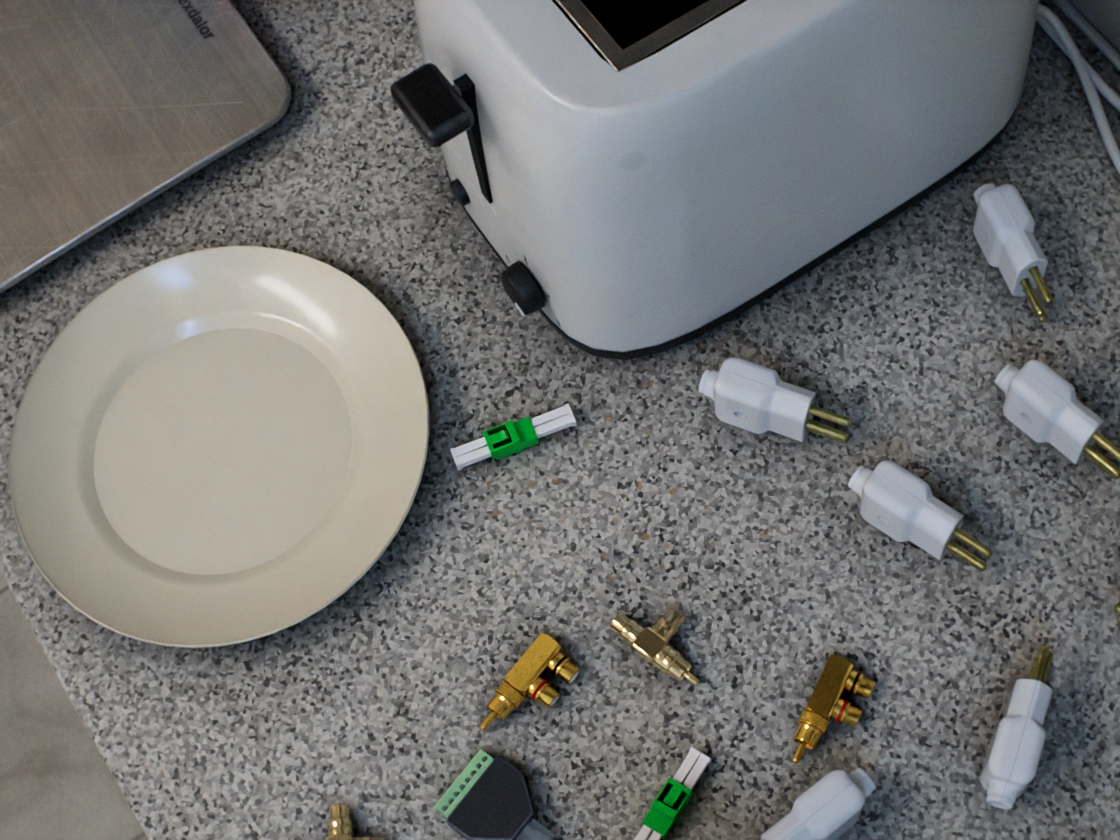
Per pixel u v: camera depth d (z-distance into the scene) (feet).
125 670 2.613
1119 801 2.423
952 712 2.492
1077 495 2.599
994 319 2.718
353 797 2.514
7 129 2.935
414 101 2.313
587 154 2.231
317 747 2.546
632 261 2.450
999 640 2.526
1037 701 2.373
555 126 2.217
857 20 2.247
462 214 2.862
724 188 2.380
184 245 2.884
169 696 2.592
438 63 2.425
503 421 2.718
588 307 2.574
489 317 2.787
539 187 2.348
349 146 2.930
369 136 2.934
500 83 2.259
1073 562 2.561
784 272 2.695
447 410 2.732
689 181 2.322
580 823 2.475
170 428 2.740
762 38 2.203
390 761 2.530
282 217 2.888
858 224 2.711
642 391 2.718
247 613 2.580
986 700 2.494
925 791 2.452
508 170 2.410
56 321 2.850
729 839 2.450
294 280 2.784
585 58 2.210
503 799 2.456
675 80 2.188
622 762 2.504
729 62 2.193
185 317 2.792
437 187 2.885
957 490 2.617
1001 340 2.704
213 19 2.984
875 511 2.541
